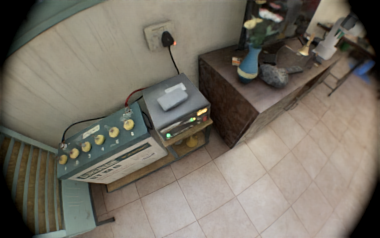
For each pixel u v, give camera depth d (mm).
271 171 767
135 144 498
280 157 810
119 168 600
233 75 507
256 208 655
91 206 548
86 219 464
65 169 394
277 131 923
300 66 538
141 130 473
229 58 580
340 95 1084
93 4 250
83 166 414
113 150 443
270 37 521
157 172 829
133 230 624
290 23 492
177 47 532
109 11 294
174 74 654
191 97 506
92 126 502
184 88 537
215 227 622
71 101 443
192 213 677
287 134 900
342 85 1178
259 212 639
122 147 459
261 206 657
